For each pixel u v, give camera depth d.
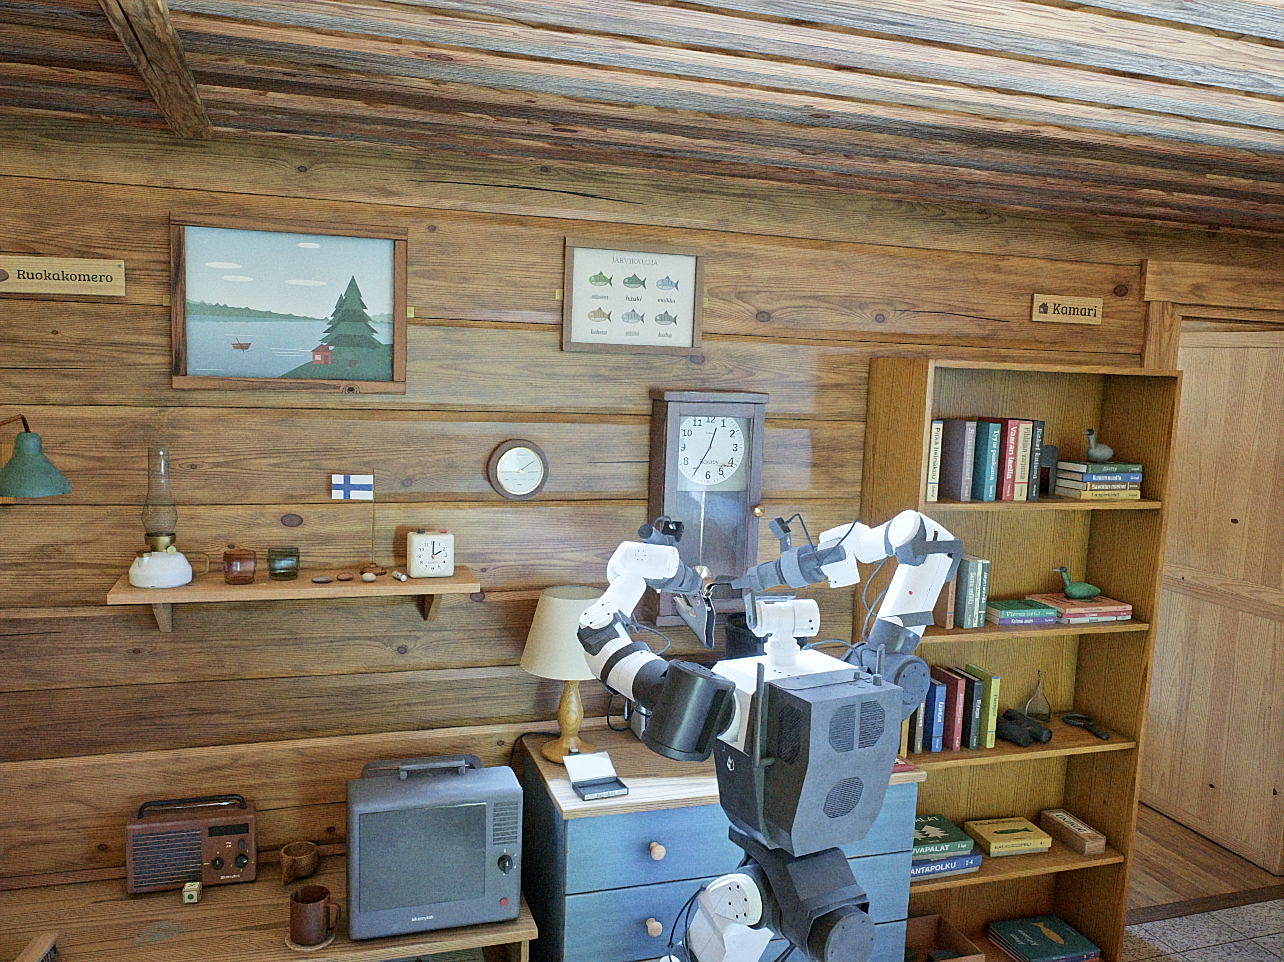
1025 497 2.798
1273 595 3.817
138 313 2.272
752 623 1.844
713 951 2.012
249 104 2.008
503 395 2.549
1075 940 3.110
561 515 2.634
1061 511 3.105
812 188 2.686
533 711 2.680
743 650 2.476
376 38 1.539
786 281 2.742
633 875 2.329
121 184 2.251
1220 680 4.045
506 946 2.461
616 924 2.332
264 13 1.450
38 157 2.174
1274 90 1.631
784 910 1.787
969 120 1.886
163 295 2.278
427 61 1.664
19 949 2.113
